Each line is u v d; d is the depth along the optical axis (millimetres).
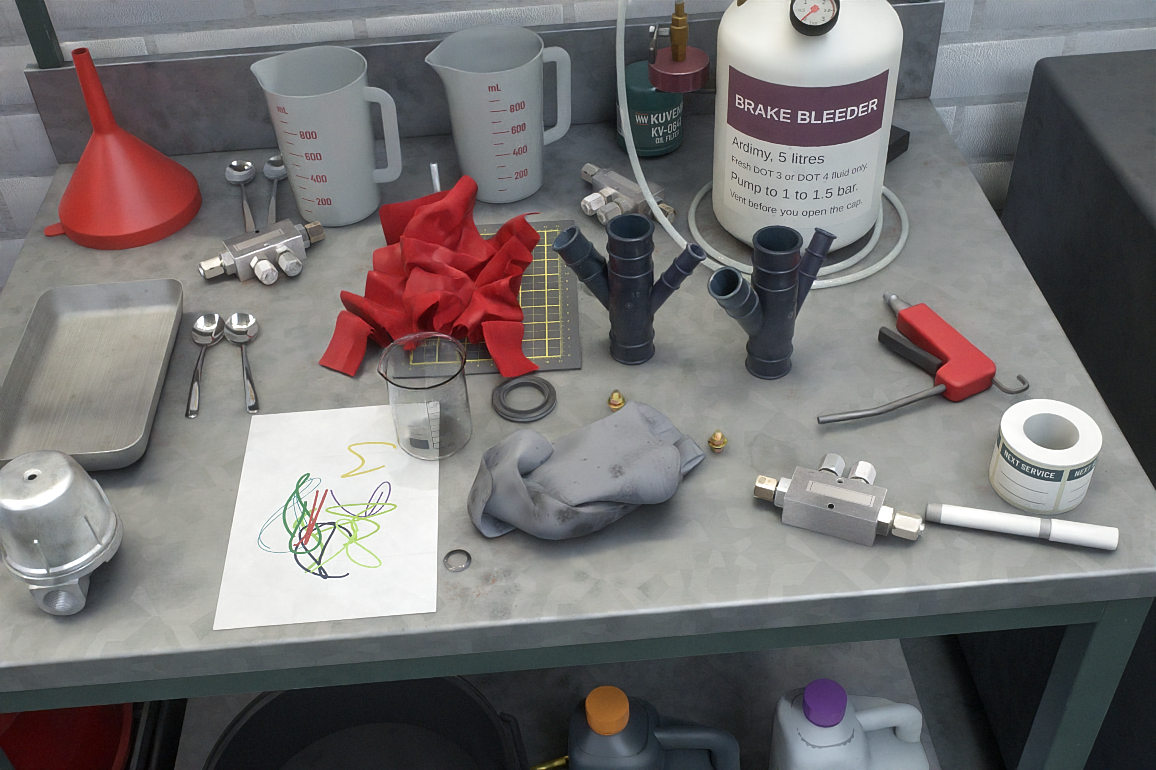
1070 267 1385
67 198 1333
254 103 1424
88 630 943
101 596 968
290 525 1013
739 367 1131
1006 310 1173
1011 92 1540
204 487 1051
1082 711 1094
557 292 1224
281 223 1292
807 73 1096
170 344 1151
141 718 1747
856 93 1114
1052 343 1135
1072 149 1356
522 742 1549
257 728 1614
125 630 942
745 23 1126
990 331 1152
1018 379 1086
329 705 1674
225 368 1167
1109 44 1504
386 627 932
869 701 1482
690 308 1199
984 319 1165
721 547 974
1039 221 1460
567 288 1228
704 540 980
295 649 933
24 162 1515
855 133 1143
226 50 1393
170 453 1084
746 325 1071
